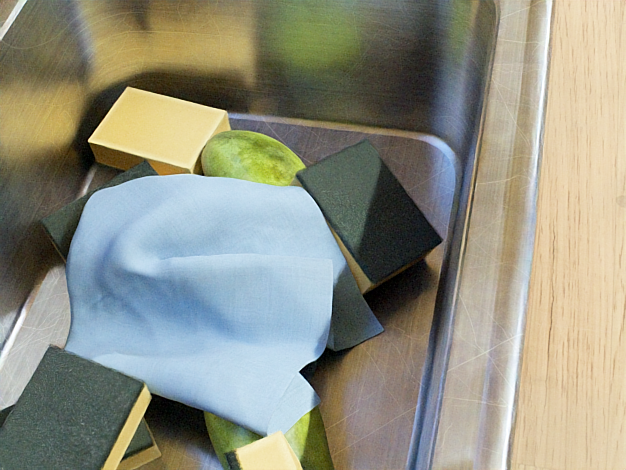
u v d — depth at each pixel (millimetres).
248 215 626
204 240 625
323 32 703
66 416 550
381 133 768
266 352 592
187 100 799
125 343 647
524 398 428
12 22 636
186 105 759
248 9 702
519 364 436
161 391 573
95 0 716
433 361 626
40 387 560
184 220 619
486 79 570
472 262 475
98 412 550
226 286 614
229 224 625
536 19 587
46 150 699
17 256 673
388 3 667
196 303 623
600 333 446
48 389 559
